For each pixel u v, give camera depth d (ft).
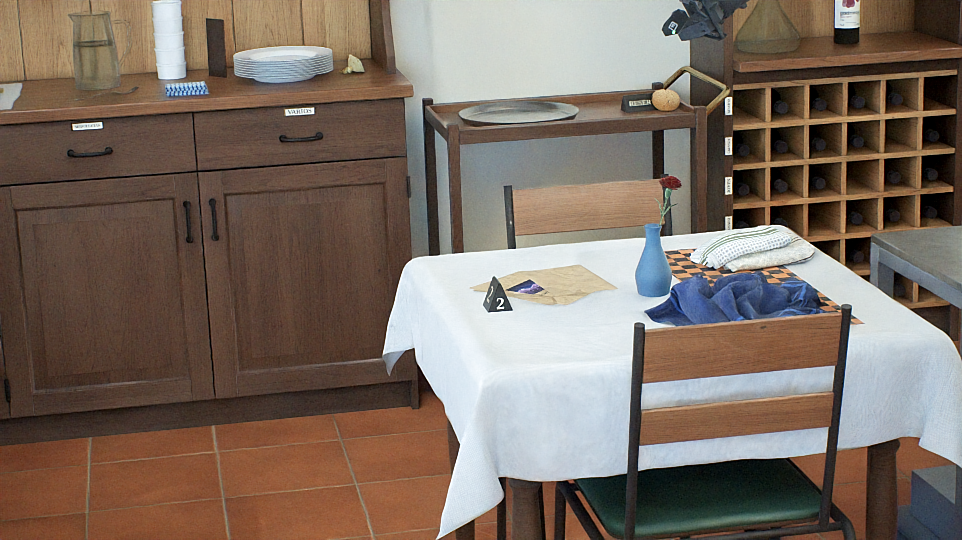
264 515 14.551
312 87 15.957
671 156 18.366
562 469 10.062
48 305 15.896
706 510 10.355
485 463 9.859
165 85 15.875
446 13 17.578
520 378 9.896
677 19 11.175
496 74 17.820
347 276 16.335
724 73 17.077
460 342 10.528
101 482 15.365
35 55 16.869
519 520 10.328
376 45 17.083
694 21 10.911
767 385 10.164
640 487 10.719
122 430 16.473
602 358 10.084
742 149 17.347
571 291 11.421
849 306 9.714
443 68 17.706
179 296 16.116
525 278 11.771
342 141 16.018
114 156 15.678
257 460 15.731
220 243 16.040
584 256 12.277
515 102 17.528
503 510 13.342
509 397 9.907
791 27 17.292
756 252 11.858
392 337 12.415
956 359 10.303
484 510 9.881
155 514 14.651
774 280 11.537
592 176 18.263
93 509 14.798
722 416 9.860
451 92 17.780
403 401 16.907
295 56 16.627
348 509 14.609
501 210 18.173
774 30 18.160
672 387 10.059
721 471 10.920
